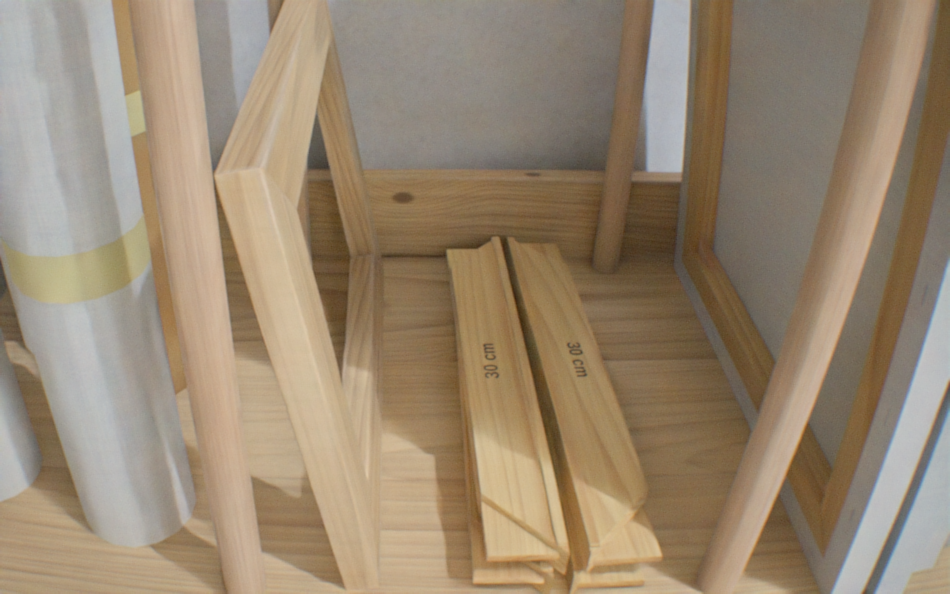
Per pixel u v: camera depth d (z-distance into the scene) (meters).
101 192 0.339
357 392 0.488
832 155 0.396
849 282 0.292
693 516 0.445
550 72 0.643
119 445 0.403
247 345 0.595
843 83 0.374
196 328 0.317
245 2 0.627
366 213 0.601
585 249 0.675
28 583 0.420
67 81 0.310
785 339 0.323
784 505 0.445
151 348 0.394
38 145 0.317
